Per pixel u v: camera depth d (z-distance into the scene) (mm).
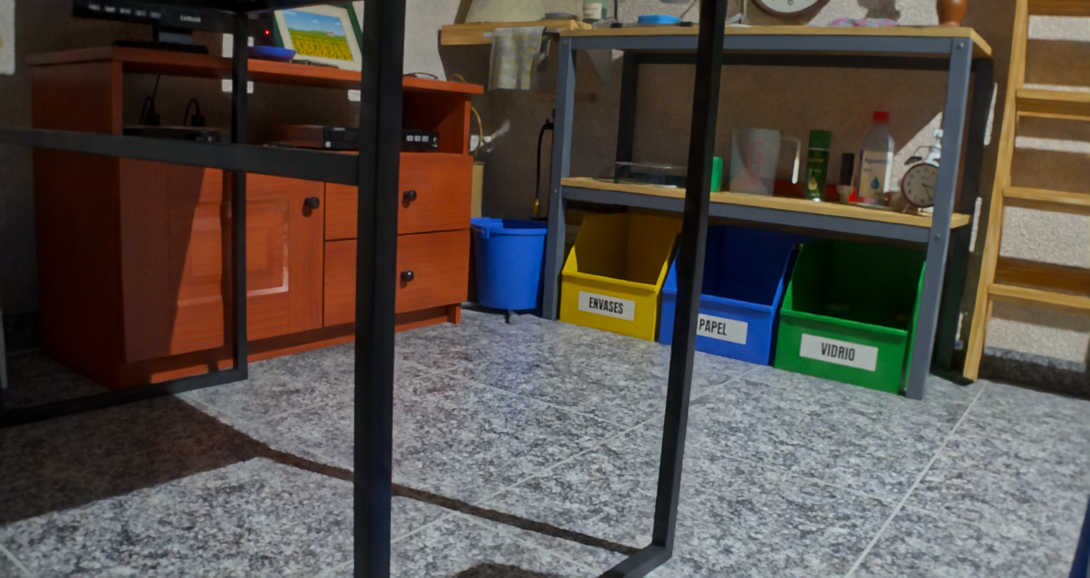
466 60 2645
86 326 1500
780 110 2190
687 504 1158
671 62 2342
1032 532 1103
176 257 1479
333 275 1775
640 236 2455
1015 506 1190
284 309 1686
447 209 2029
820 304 2113
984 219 1917
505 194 2787
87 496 1049
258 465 1196
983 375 1948
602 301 2175
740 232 2264
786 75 2168
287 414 1415
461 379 1683
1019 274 1853
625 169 2446
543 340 2044
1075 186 1786
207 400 1455
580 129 2578
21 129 998
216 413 1394
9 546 903
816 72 2119
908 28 1631
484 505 1119
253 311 1625
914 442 1455
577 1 2527
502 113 2754
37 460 1143
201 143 701
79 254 1484
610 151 2523
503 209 2800
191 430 1309
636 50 2349
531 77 2255
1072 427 1576
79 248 1481
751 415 1563
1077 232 1795
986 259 1787
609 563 983
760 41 1826
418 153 1948
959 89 1588
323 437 1323
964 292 1965
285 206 1651
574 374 1768
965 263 1911
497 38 2304
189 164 718
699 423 1502
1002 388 1840
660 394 1663
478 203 2402
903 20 1970
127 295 1405
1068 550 1049
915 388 1712
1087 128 1755
